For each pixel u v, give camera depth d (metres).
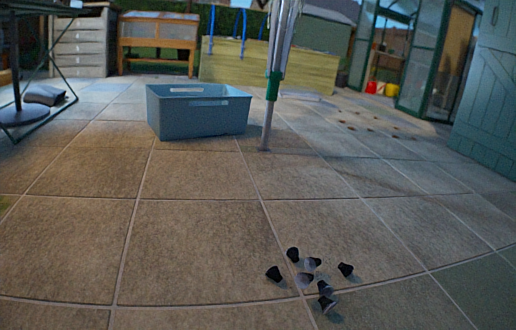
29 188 0.890
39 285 0.542
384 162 1.678
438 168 1.750
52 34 2.667
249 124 1.974
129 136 1.484
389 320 0.619
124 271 0.656
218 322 0.575
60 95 1.950
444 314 0.634
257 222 0.949
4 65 3.116
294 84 3.659
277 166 1.390
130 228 0.820
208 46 3.195
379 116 3.077
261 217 0.979
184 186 1.093
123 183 1.039
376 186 1.341
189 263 0.729
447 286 0.736
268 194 1.131
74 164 1.107
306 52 3.491
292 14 1.229
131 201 0.942
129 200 0.946
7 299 0.479
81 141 1.335
